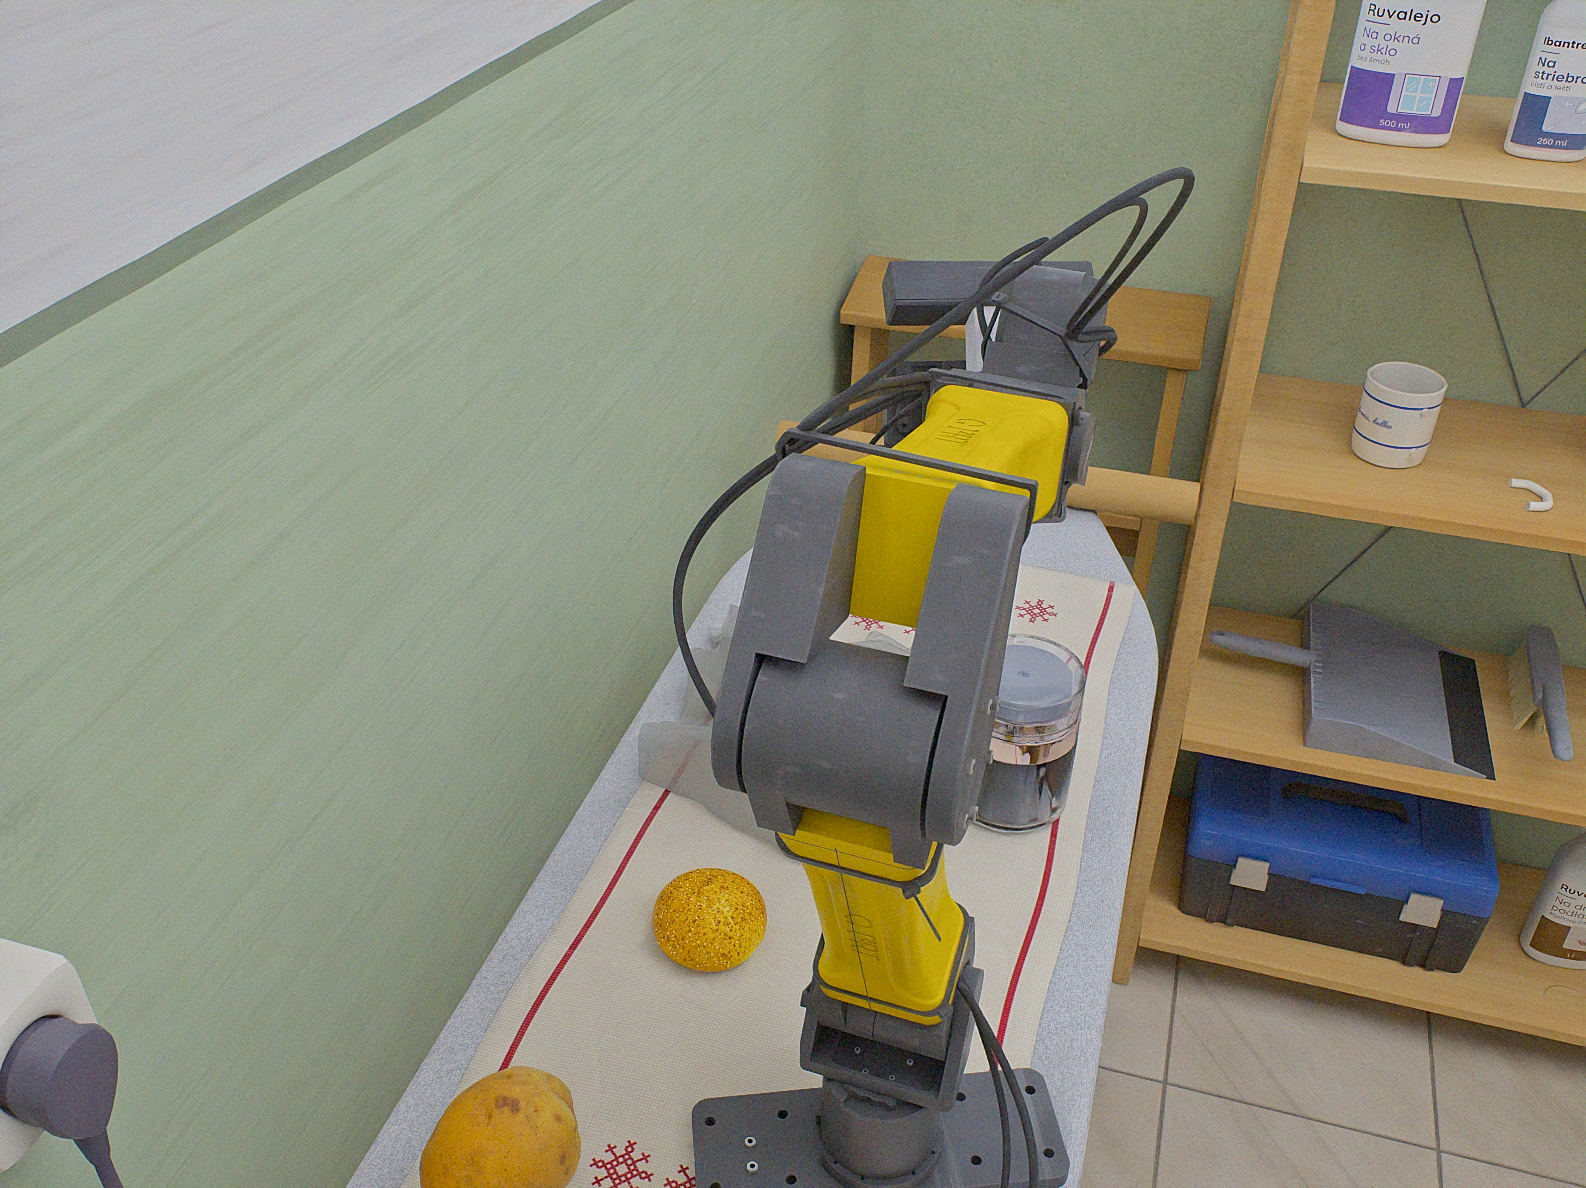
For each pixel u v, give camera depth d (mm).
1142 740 1081
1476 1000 1856
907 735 491
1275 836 1860
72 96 555
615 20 1021
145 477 632
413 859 943
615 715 1271
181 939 715
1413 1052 1909
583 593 1149
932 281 840
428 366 852
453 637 944
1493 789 1670
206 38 621
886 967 642
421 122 799
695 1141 781
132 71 583
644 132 1107
